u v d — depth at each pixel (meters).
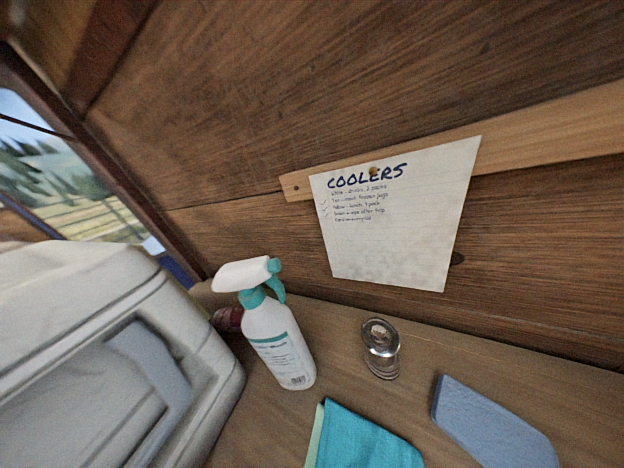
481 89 0.168
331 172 0.235
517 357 0.283
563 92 0.155
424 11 0.159
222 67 0.252
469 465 0.218
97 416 0.183
